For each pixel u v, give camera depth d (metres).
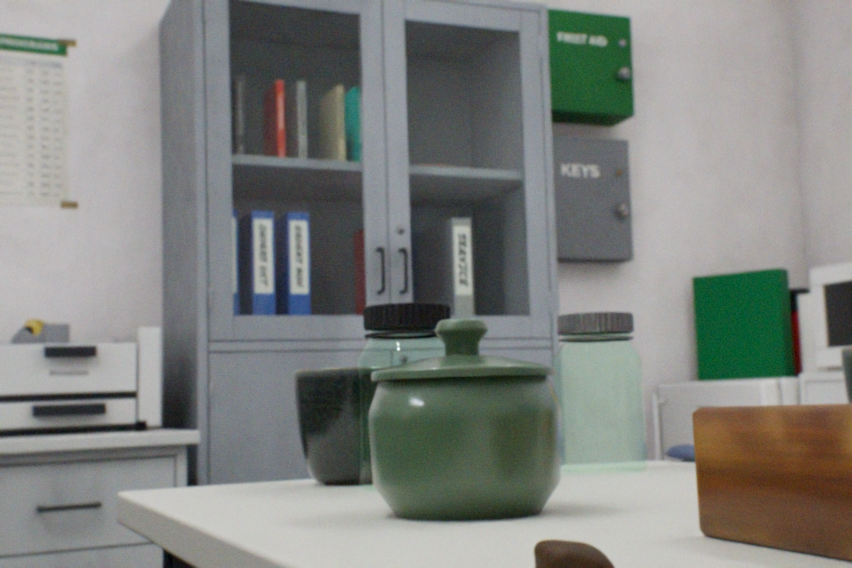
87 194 2.907
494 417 0.532
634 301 3.483
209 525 0.560
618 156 3.413
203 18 2.607
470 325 0.571
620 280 3.473
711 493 0.448
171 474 2.213
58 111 2.903
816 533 0.395
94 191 2.914
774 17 3.803
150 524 0.696
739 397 3.081
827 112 3.661
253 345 2.559
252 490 0.791
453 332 0.571
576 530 0.485
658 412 3.471
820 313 3.005
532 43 2.920
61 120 2.903
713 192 3.638
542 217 2.875
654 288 3.516
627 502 0.611
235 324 2.549
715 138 3.663
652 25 3.619
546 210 2.887
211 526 0.555
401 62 2.775
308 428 0.801
